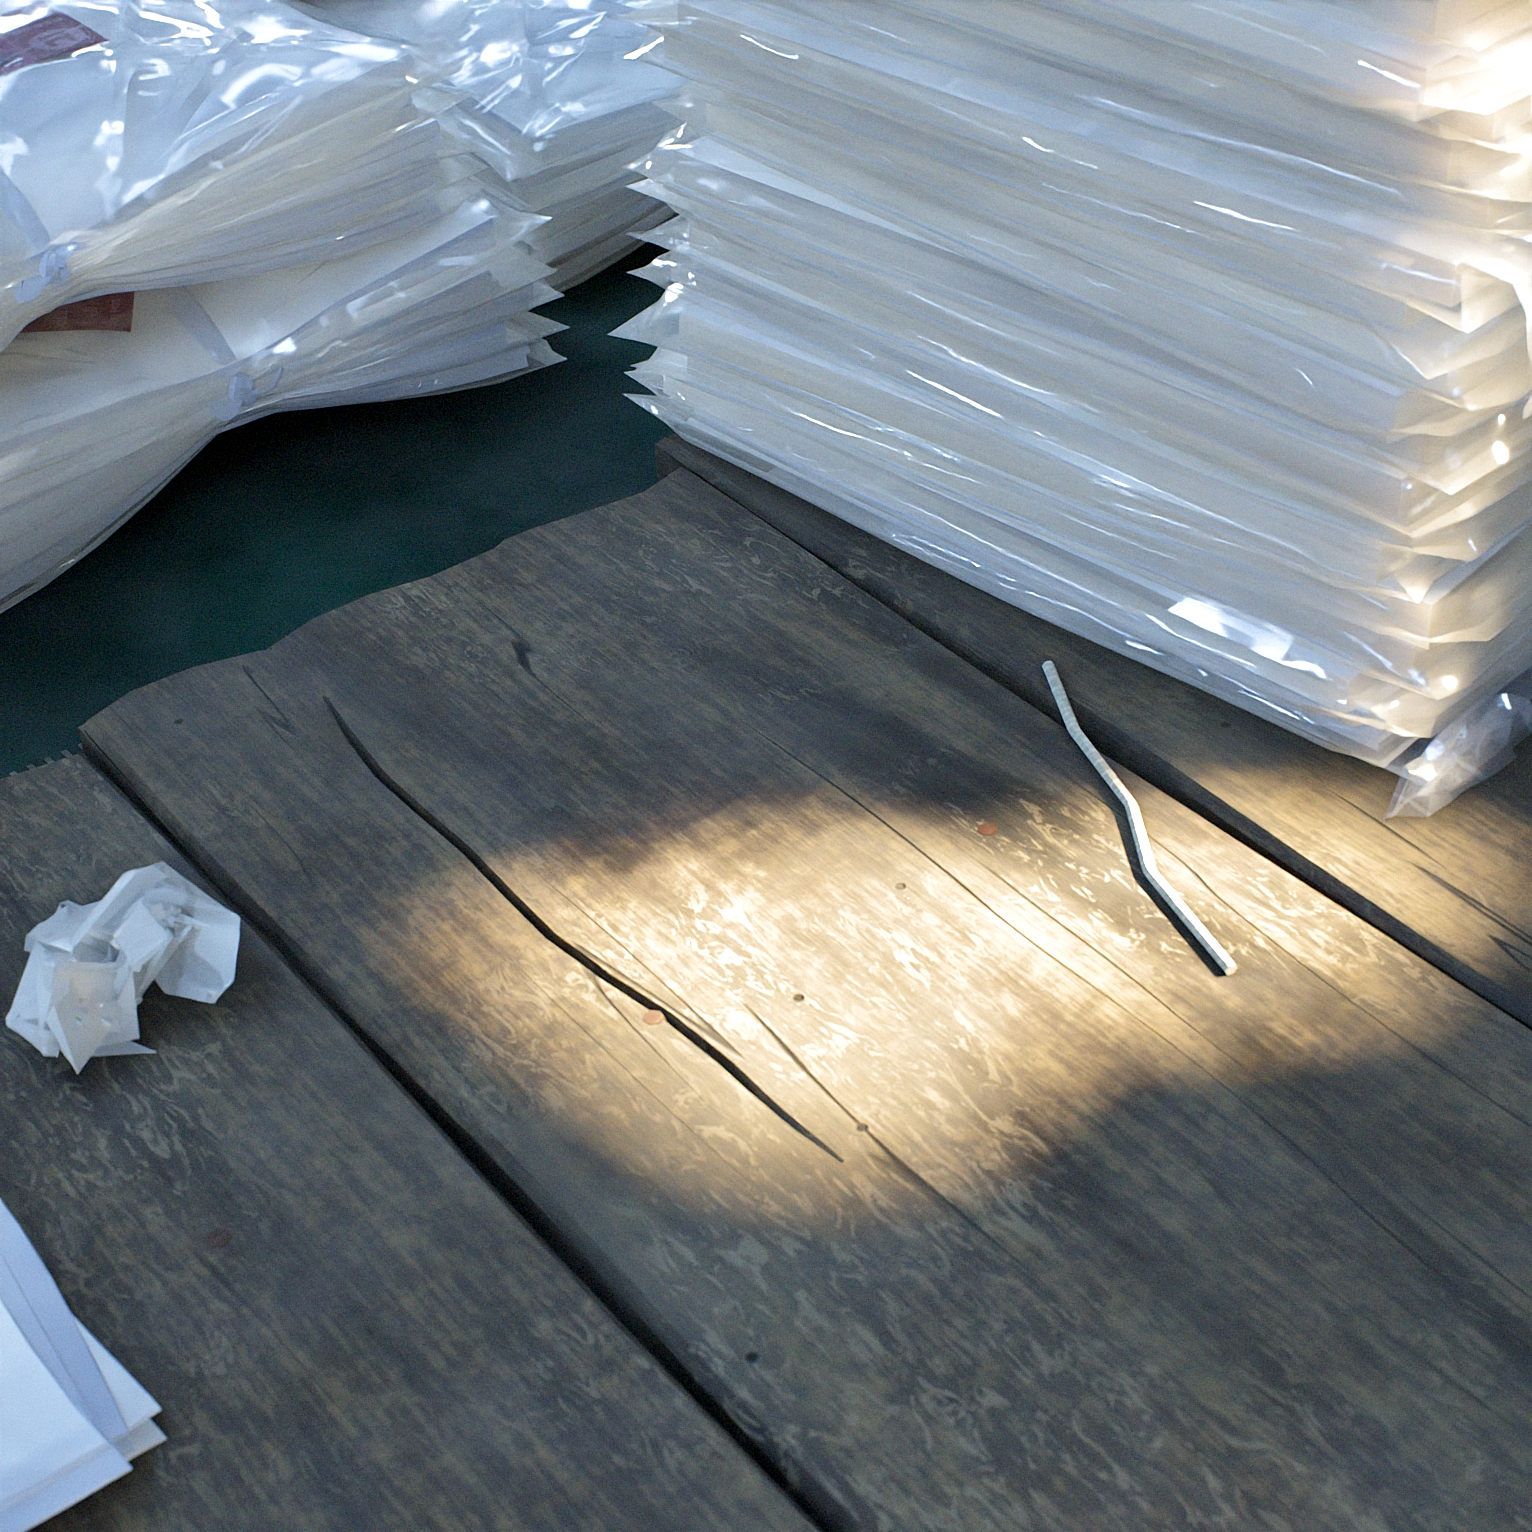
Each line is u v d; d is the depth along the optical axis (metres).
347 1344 0.624
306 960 0.738
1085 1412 0.600
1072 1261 0.636
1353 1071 0.684
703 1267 0.639
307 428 1.118
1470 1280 0.626
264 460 1.098
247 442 1.110
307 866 0.769
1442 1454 0.587
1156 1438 0.593
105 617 1.007
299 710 0.833
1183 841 0.763
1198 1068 0.687
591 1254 0.647
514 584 0.886
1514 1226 0.639
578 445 1.097
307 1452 0.600
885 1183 0.659
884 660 0.841
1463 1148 0.661
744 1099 0.685
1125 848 0.761
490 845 0.774
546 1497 0.587
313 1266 0.644
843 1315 0.625
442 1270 0.642
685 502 0.923
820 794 0.787
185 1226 0.657
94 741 0.828
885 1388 0.607
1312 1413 0.597
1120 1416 0.598
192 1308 0.635
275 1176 0.669
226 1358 0.623
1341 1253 0.635
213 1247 0.651
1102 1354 0.613
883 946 0.731
